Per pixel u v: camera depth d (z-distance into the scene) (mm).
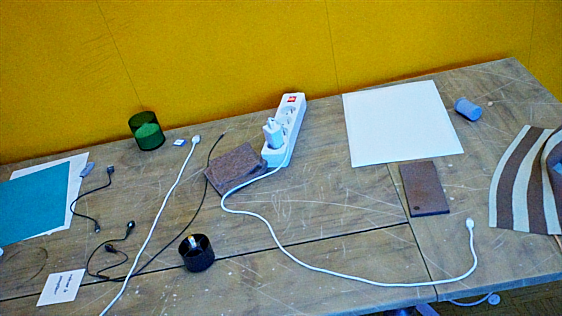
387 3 1251
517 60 1297
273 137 1109
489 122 1120
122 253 1022
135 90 1328
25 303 967
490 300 1584
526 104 1145
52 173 1308
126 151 1325
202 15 1225
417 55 1344
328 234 952
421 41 1321
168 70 1303
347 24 1274
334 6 1243
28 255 1075
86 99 1330
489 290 808
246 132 1283
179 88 1336
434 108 1202
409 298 810
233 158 1168
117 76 1299
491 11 1290
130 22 1219
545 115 1101
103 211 1143
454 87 1256
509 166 997
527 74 1238
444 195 960
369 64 1347
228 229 1016
